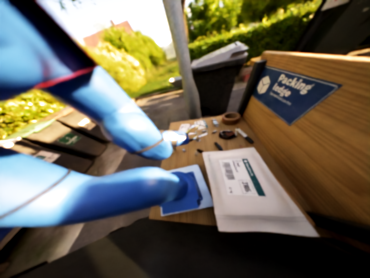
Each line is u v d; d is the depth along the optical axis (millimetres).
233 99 2292
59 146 1395
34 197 97
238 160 274
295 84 230
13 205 89
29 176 101
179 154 458
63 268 147
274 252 191
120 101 127
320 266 159
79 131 1713
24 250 1041
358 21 1922
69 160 1486
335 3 1736
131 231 270
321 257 180
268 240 235
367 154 143
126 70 4472
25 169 101
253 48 2830
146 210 1042
